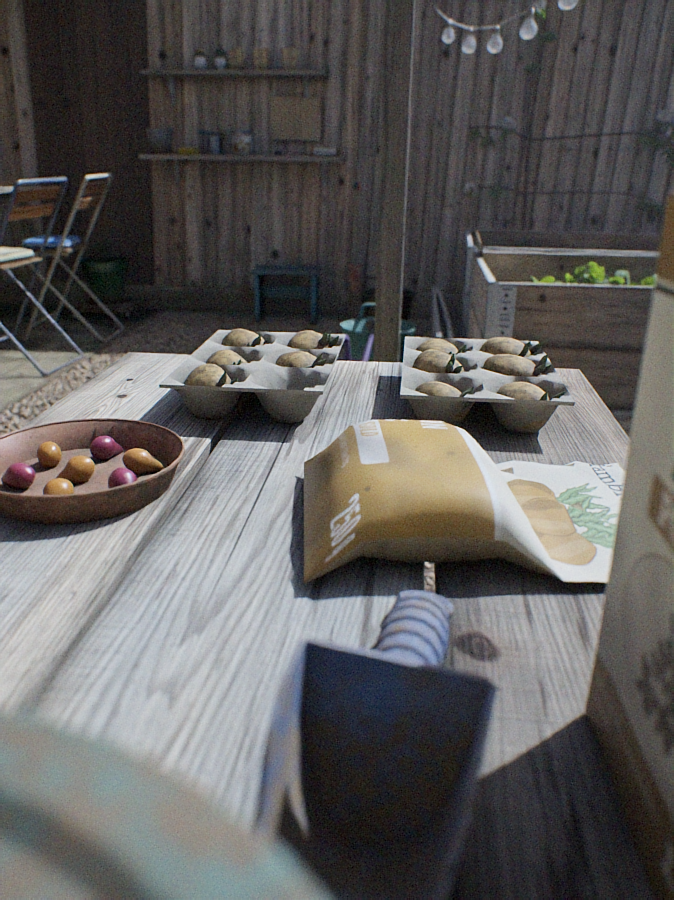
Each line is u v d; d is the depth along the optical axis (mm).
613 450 552
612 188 4194
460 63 4055
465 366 656
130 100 4306
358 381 710
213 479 497
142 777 91
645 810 230
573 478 486
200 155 4084
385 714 228
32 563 393
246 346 695
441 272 4453
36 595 365
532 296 2347
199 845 82
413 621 286
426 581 1796
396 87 1885
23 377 3322
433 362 629
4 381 3262
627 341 2365
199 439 563
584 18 3924
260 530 431
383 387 692
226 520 442
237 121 4274
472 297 2992
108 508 435
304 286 4406
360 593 371
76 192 4512
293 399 575
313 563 373
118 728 282
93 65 4261
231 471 510
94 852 83
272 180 4368
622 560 257
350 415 619
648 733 229
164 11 4129
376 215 4378
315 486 446
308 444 558
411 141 4228
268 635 337
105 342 3904
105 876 81
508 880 226
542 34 3827
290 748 214
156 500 465
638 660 239
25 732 98
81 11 4164
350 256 4486
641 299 2316
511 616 353
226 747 274
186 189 4434
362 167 4295
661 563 222
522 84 4066
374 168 4301
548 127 4121
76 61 4264
